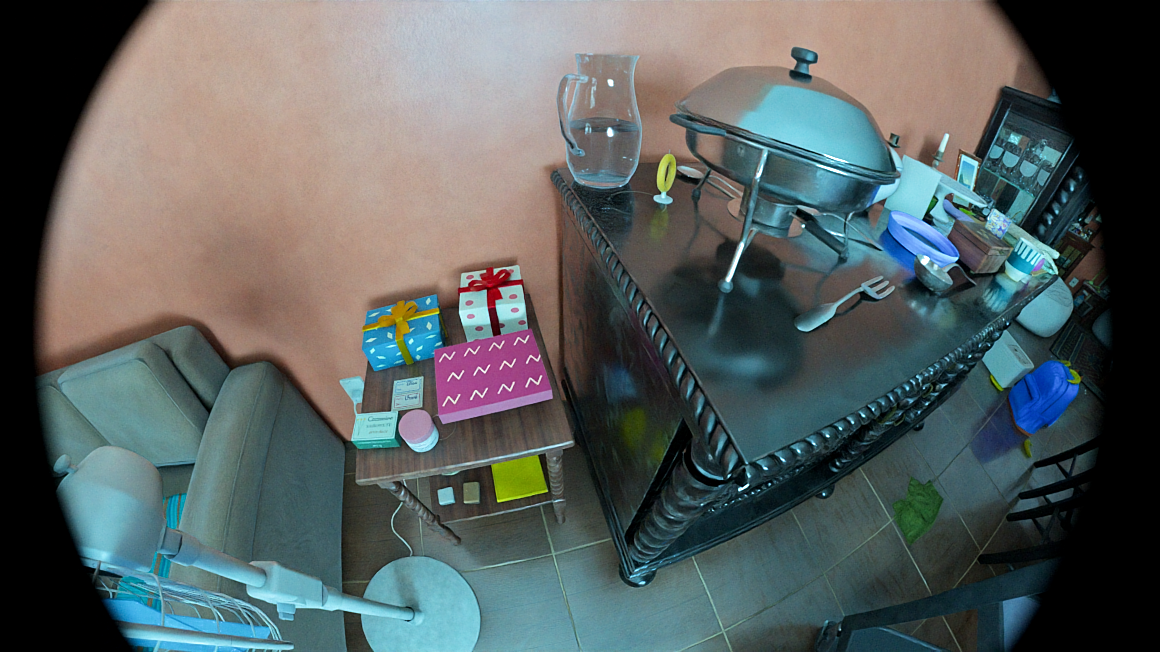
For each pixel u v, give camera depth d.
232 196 0.525
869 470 1.131
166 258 0.524
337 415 1.084
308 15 0.366
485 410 0.591
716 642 0.781
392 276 0.806
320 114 0.503
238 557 0.448
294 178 0.565
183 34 0.278
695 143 0.370
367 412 0.661
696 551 0.751
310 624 0.576
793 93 0.265
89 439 0.460
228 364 0.794
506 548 1.019
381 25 0.432
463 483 0.940
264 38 0.358
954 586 0.705
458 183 0.702
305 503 0.782
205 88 0.360
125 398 0.444
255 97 0.422
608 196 0.566
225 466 0.534
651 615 0.863
